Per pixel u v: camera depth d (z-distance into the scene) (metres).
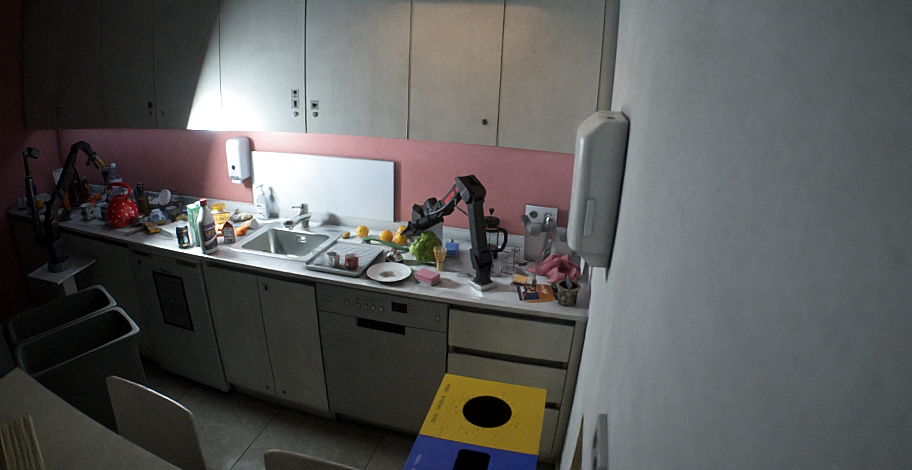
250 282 2.122
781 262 0.271
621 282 1.023
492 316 1.902
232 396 2.434
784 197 0.275
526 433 1.263
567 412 1.985
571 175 2.256
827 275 0.211
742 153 0.362
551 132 1.890
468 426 1.283
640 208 0.882
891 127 0.159
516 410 1.354
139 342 2.513
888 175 0.162
